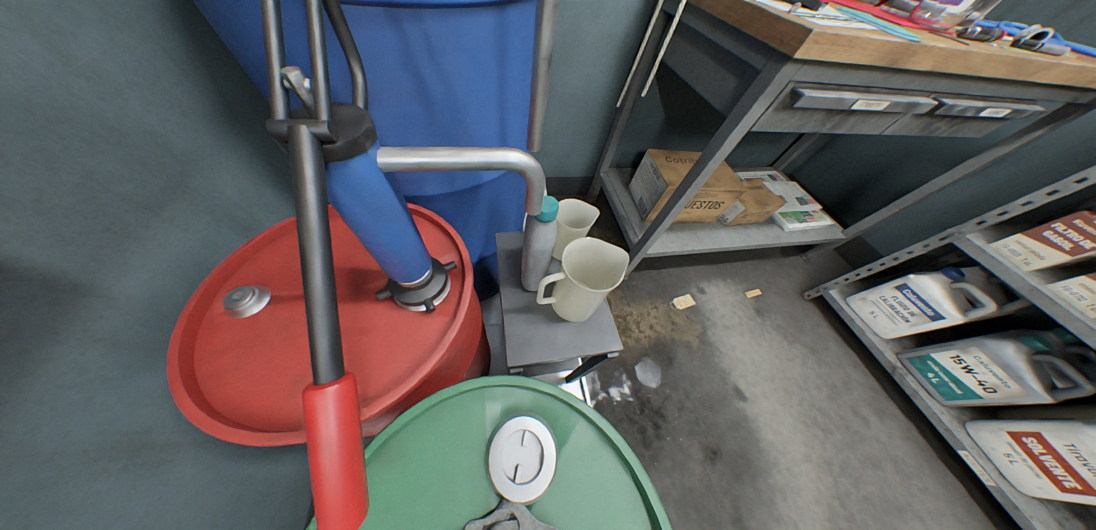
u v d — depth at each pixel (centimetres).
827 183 141.2
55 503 24.3
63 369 25.3
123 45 31.4
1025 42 52.5
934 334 103.3
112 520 27.7
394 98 35.7
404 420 29.3
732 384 92.7
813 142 138.6
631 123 111.4
